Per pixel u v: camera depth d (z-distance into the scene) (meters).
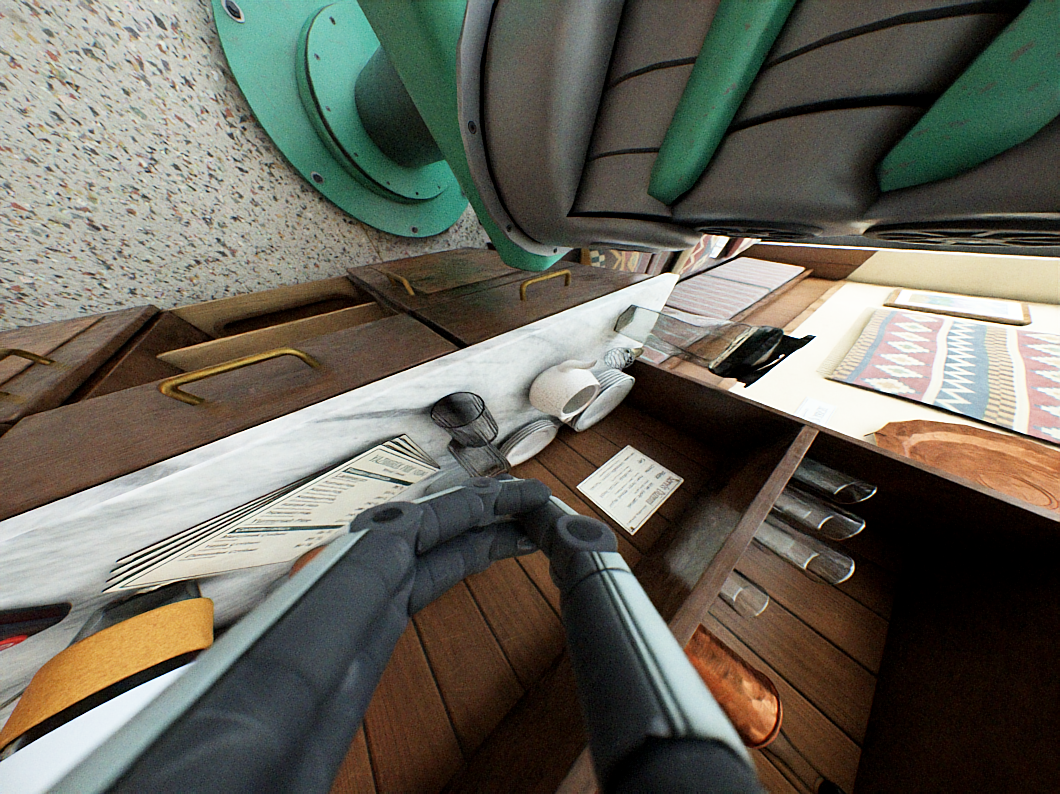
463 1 0.110
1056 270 1.004
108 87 0.398
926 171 0.073
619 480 0.536
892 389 0.705
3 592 0.154
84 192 0.444
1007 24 0.058
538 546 0.081
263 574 0.314
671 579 0.295
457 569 0.072
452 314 0.359
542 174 0.137
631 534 0.452
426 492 0.427
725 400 0.480
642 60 0.100
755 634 0.345
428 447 0.336
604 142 0.122
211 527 0.206
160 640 0.189
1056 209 0.064
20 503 0.156
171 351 0.426
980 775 0.216
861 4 0.066
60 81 0.376
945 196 0.073
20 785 0.133
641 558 0.421
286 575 0.346
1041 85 0.057
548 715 0.246
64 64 0.370
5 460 0.187
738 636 0.345
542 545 0.077
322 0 0.431
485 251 0.745
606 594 0.050
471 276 0.510
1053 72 0.056
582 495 0.518
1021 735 0.218
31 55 0.355
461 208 0.788
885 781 0.246
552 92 0.109
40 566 0.156
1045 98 0.057
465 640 0.360
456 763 0.282
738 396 0.463
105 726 0.152
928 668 0.286
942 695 0.264
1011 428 0.583
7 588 0.154
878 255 1.288
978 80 0.061
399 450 0.283
